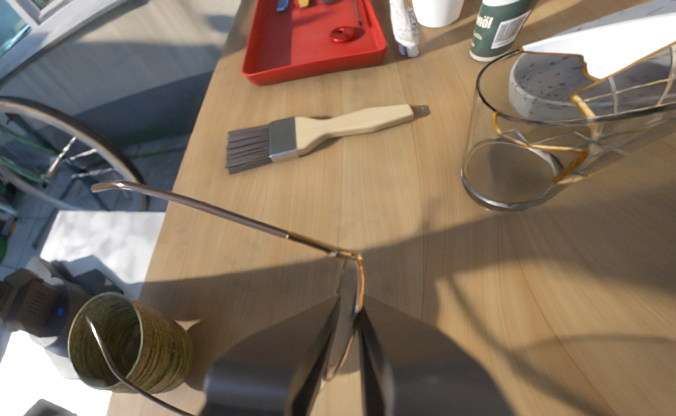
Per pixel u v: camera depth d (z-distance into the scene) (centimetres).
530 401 15.2
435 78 30.7
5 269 200.1
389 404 5.1
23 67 154.5
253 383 6.3
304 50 43.8
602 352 15.4
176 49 129.7
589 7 26.5
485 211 21.2
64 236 68.8
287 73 40.2
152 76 146.1
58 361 49.0
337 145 32.9
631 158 19.2
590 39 15.5
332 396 20.2
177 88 149.7
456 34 32.2
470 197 22.6
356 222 27.5
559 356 15.6
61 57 144.4
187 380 26.5
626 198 18.1
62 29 130.3
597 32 15.2
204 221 35.9
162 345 22.1
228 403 6.4
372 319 8.8
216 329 28.3
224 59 52.6
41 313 44.2
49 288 45.2
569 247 17.7
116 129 188.4
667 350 15.0
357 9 41.9
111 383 22.9
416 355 5.6
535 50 16.4
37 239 188.5
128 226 60.4
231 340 27.0
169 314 31.4
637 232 17.2
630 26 14.8
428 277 21.5
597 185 18.9
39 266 58.5
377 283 23.7
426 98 30.1
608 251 17.1
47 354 51.0
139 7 113.8
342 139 33.0
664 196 17.8
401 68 34.0
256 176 35.9
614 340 15.5
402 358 5.7
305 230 29.7
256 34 49.3
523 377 15.7
